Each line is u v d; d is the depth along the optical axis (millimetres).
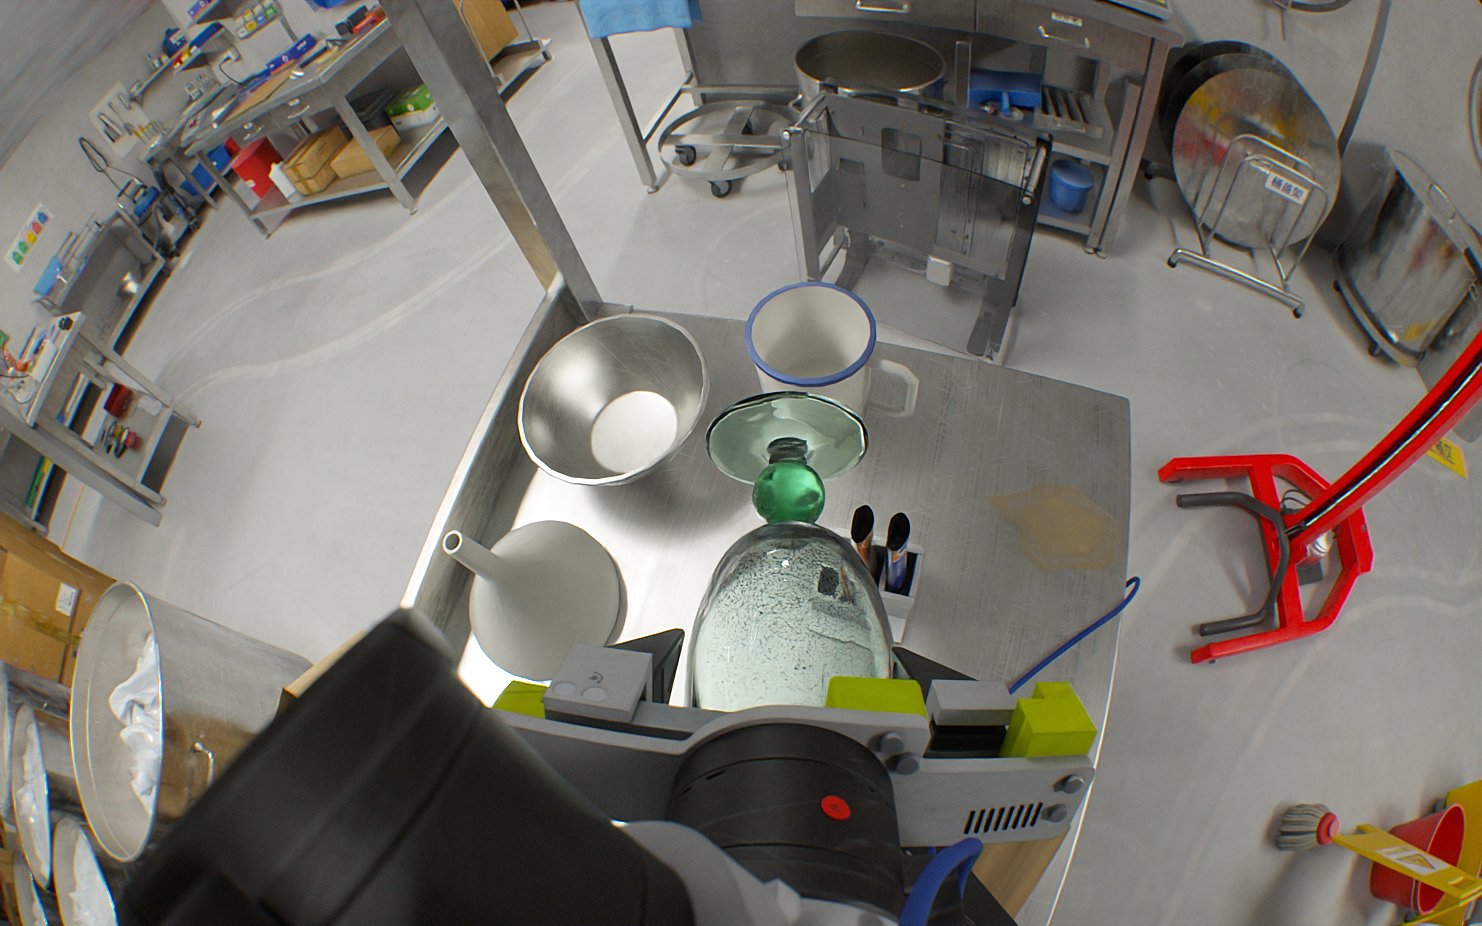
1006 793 131
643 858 61
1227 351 1252
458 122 337
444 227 2038
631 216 1817
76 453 1612
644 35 2475
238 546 1640
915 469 436
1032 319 1403
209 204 3037
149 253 2985
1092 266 1438
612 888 51
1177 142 1170
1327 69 713
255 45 1825
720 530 446
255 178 2462
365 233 2191
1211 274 1355
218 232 2895
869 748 131
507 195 402
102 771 829
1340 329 1178
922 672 192
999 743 151
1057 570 385
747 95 1950
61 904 583
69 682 1174
